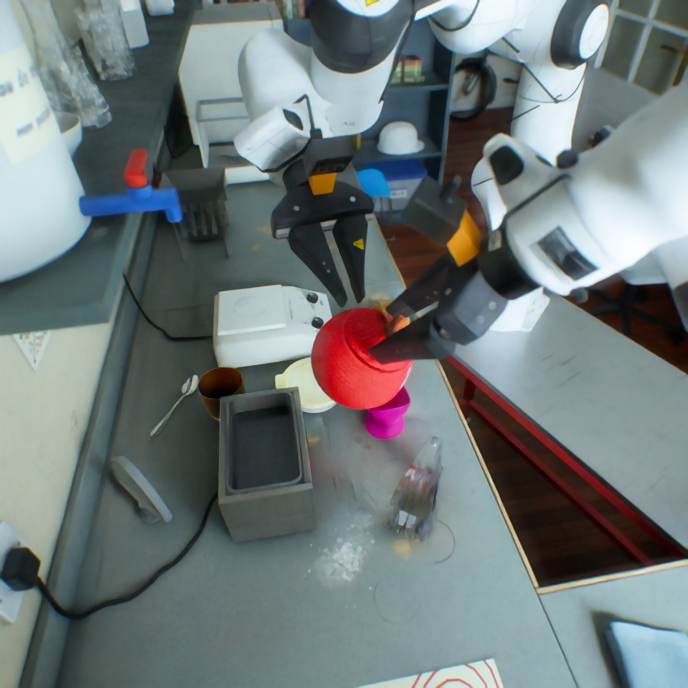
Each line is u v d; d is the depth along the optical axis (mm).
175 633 665
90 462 810
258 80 579
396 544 748
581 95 3092
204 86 1768
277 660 639
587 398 1064
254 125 519
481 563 724
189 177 1323
